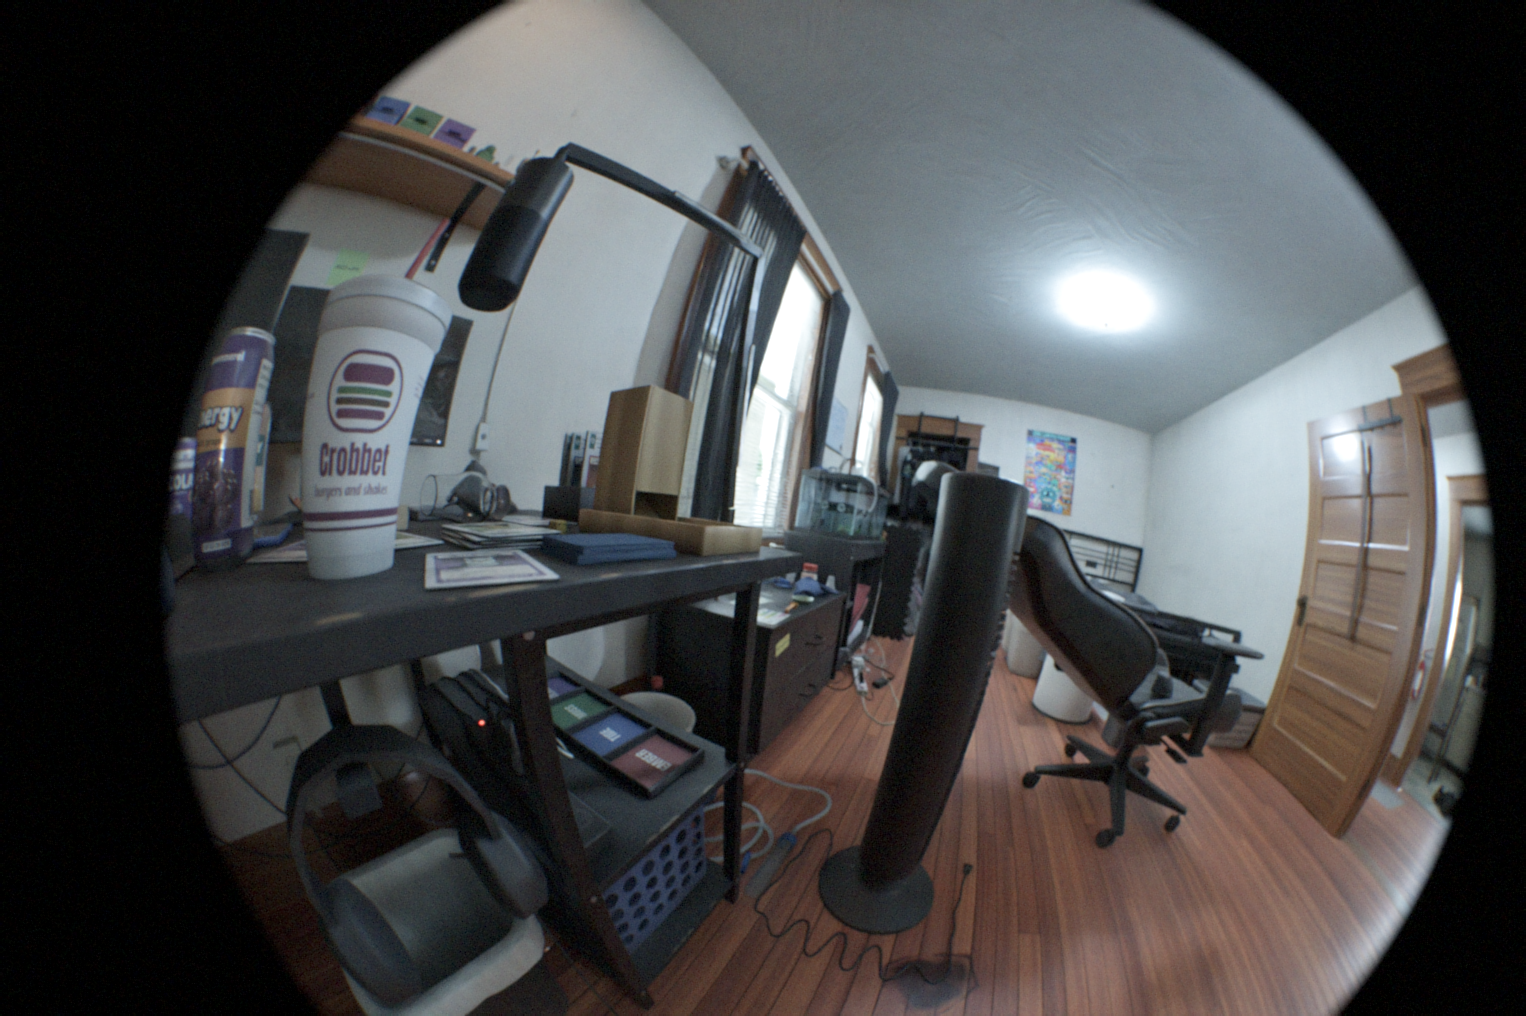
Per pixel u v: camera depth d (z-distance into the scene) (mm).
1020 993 378
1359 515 482
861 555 1919
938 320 2405
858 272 1957
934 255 1628
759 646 1004
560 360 660
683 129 549
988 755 1326
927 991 418
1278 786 765
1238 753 1149
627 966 279
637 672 1184
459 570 140
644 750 499
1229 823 691
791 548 1888
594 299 669
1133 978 316
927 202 1188
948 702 537
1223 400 1709
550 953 337
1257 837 554
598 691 633
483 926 259
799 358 1834
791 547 1888
